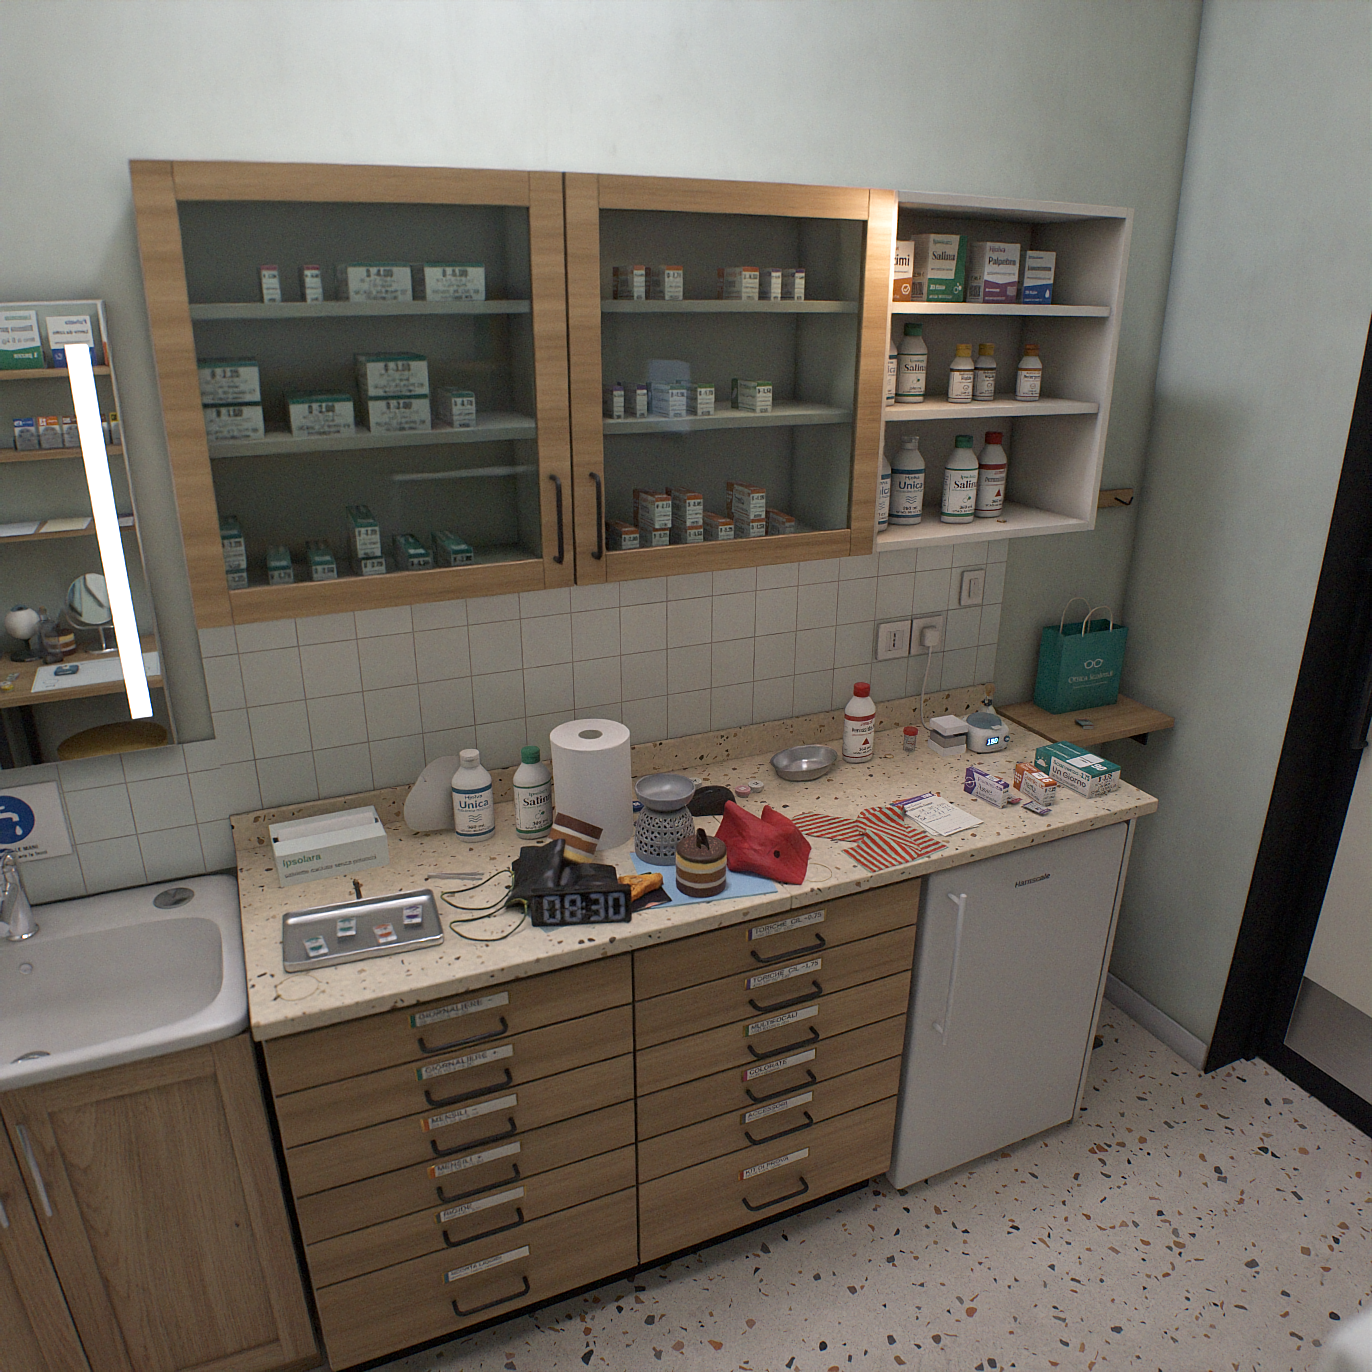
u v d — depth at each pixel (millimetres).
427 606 1869
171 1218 1557
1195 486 2366
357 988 1496
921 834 1936
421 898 1716
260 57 1490
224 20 1455
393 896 1703
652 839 1901
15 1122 1396
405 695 1906
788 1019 1867
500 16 1605
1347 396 1998
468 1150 1667
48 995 1679
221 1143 1551
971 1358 1858
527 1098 1681
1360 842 2281
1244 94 2089
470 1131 1656
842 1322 1933
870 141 1932
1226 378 2246
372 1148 1588
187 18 1436
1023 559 2428
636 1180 1866
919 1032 2033
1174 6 2108
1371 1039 2310
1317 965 2421
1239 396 2223
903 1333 1909
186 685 1745
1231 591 2318
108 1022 1674
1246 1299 1957
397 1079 1565
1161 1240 2097
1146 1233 2114
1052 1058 2253
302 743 1855
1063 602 2528
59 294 1485
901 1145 2139
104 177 1460
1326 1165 2272
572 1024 1669
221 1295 1641
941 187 2025
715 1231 1982
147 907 1755
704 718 2195
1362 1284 1976
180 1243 1577
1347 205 1932
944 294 1904
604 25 1673
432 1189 1663
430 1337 1770
